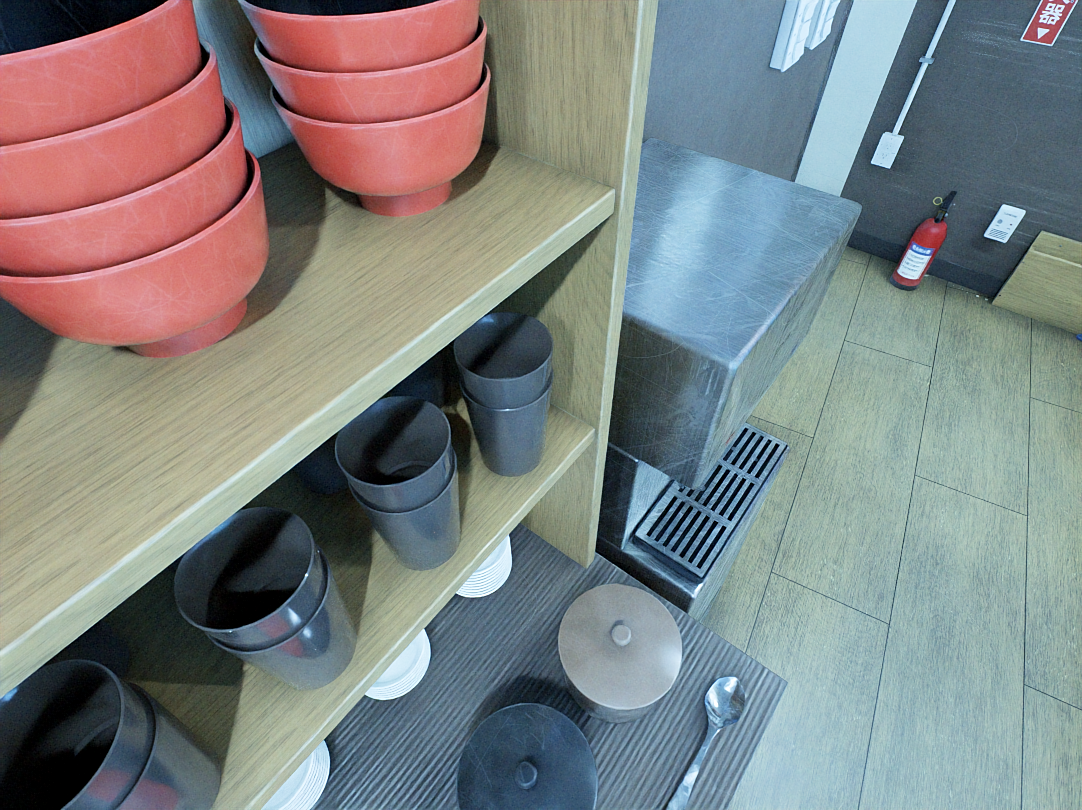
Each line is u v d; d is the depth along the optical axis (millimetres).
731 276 651
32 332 293
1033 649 1569
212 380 270
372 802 609
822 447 2008
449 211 360
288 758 382
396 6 344
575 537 732
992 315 2432
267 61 283
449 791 614
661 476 920
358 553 476
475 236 342
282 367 275
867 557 1745
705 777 619
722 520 946
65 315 227
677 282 645
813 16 1157
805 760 1410
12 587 206
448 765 629
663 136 916
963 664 1546
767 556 1751
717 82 981
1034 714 1467
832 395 2160
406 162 309
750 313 611
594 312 459
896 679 1525
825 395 2160
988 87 2112
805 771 1395
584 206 362
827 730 1450
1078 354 2280
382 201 350
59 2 242
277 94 319
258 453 243
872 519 1827
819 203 745
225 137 231
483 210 360
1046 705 1480
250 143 400
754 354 606
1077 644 1576
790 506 1861
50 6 241
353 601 450
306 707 402
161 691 410
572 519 707
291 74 277
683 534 953
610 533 928
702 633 716
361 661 421
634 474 784
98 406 261
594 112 352
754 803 1355
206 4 344
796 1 1040
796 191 765
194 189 220
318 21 254
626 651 609
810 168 2656
